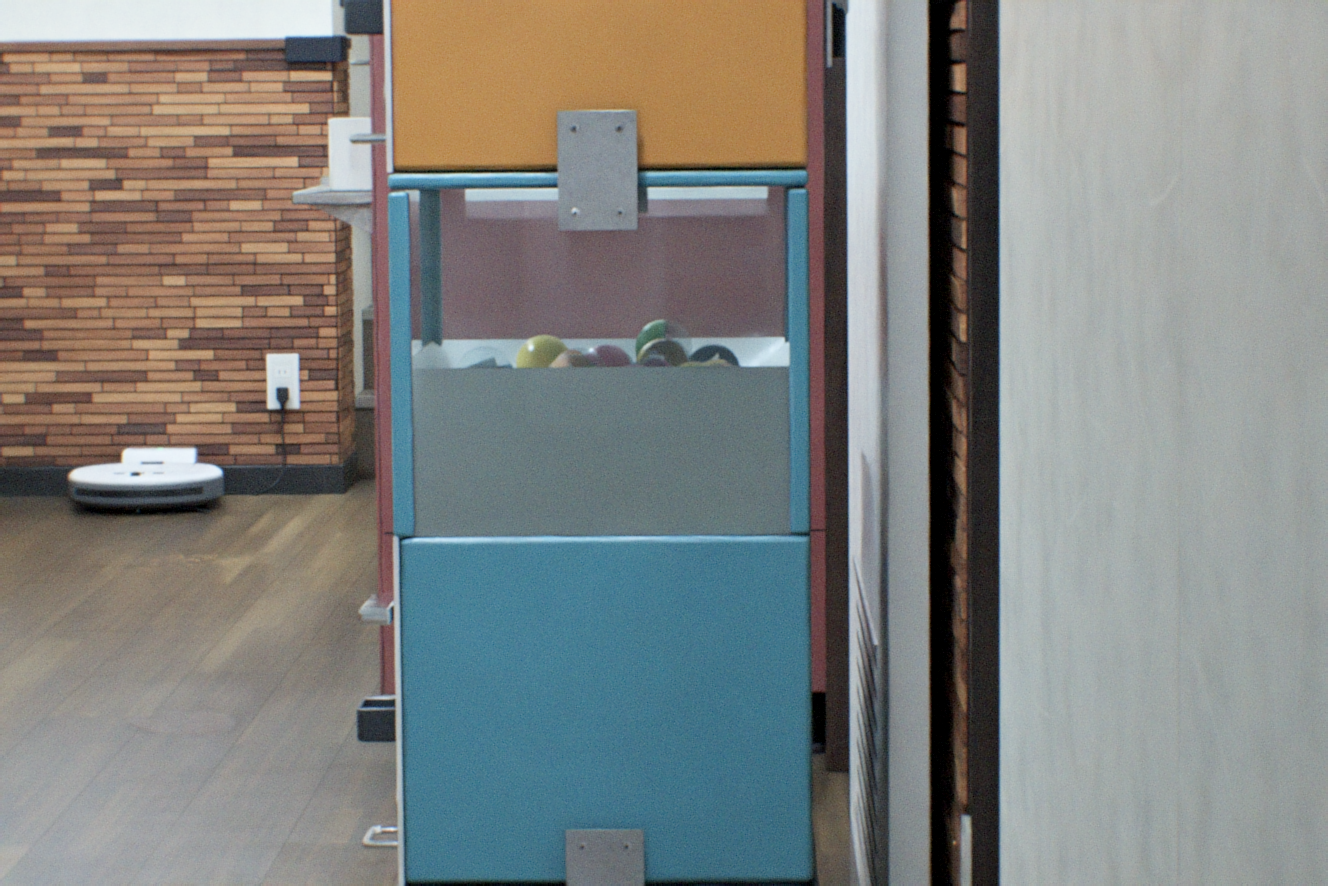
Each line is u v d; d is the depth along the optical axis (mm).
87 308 8356
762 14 2866
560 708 2923
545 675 2920
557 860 2935
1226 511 887
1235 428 869
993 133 2765
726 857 2931
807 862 2930
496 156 2882
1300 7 764
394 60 2877
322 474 8371
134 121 8309
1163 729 1023
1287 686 789
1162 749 1026
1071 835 1314
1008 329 1607
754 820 2928
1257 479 833
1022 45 1515
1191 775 960
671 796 2927
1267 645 819
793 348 2891
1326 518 735
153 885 4359
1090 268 1228
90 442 8381
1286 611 790
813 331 5056
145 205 8326
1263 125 819
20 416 8381
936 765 3258
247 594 6784
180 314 8349
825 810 4760
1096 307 1208
